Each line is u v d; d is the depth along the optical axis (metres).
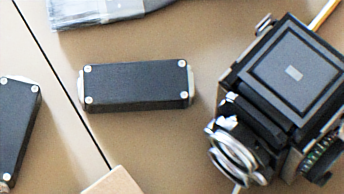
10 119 0.855
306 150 0.717
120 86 0.851
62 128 0.877
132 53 0.893
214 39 0.886
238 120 0.737
